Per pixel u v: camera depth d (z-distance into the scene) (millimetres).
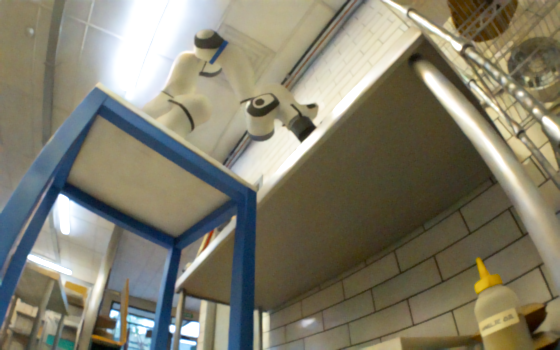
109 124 529
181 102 842
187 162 574
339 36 2197
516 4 616
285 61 2502
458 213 840
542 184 605
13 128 2808
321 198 823
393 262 1009
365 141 665
